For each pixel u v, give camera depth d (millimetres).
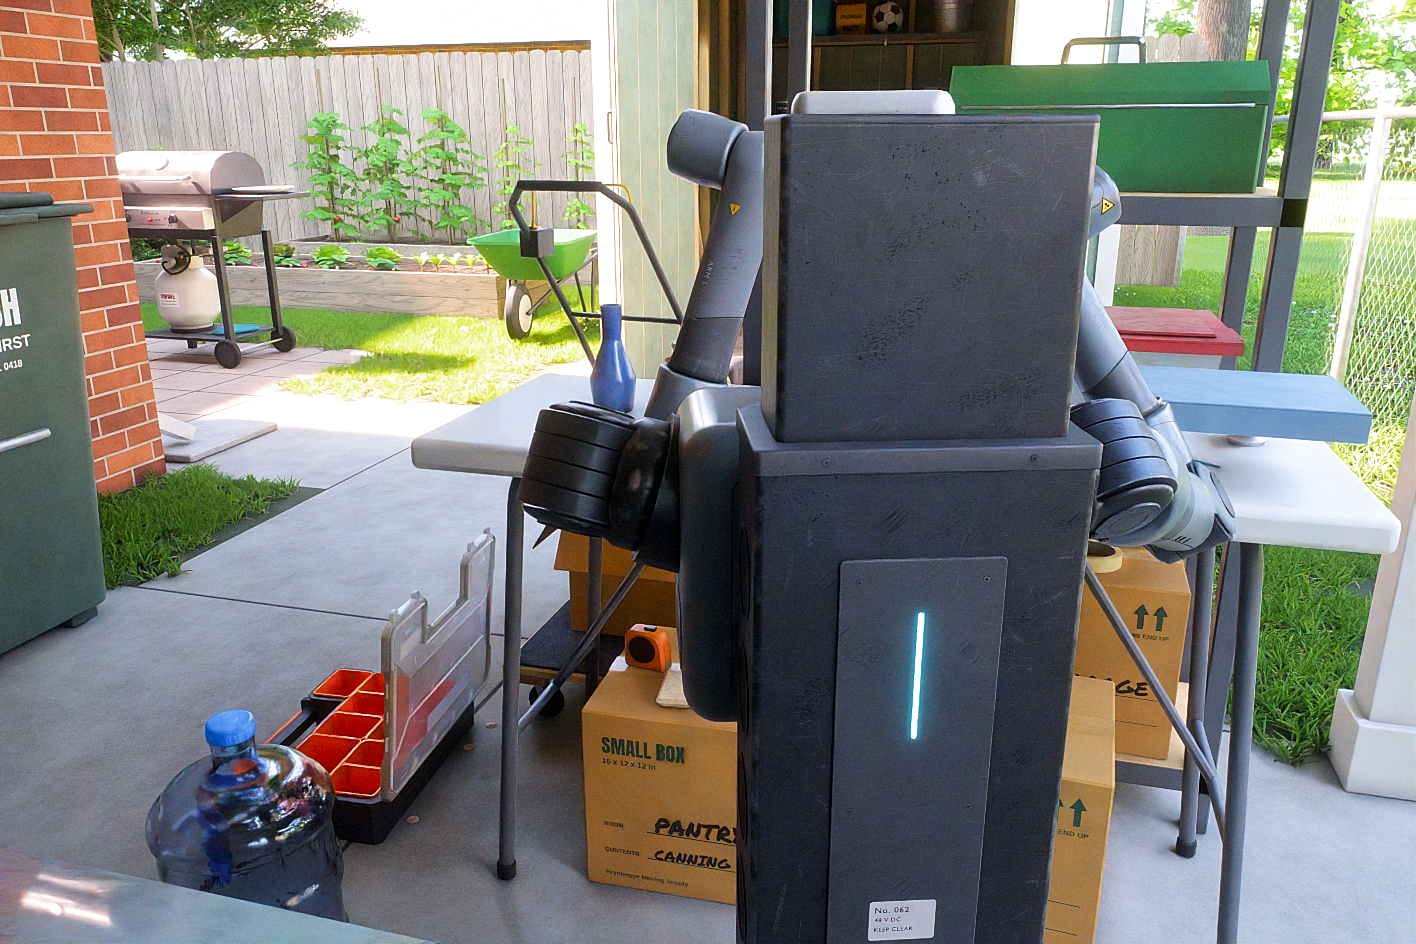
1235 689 1327
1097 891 1484
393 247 8642
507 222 8737
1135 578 1797
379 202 9633
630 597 2213
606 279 5606
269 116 9686
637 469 835
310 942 481
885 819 714
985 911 745
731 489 777
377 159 9026
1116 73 1645
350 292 7042
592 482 851
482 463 1463
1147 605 1763
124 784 1982
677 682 1679
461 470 1477
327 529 3258
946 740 699
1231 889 1390
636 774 1636
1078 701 1647
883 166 603
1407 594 1838
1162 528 933
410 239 9312
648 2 4651
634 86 4633
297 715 2085
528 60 8877
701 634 816
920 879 731
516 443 1463
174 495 3514
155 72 9876
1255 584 1281
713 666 820
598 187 3004
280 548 3110
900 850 723
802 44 1942
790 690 683
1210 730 1772
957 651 680
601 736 1631
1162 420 1139
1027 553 664
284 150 9743
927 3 7346
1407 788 1914
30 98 3162
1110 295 4949
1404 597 1841
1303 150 1494
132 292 3585
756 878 725
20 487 2391
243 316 6906
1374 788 1930
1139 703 1815
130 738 2133
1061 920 1516
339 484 3677
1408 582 1832
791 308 624
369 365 5440
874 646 675
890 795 709
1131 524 902
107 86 10056
